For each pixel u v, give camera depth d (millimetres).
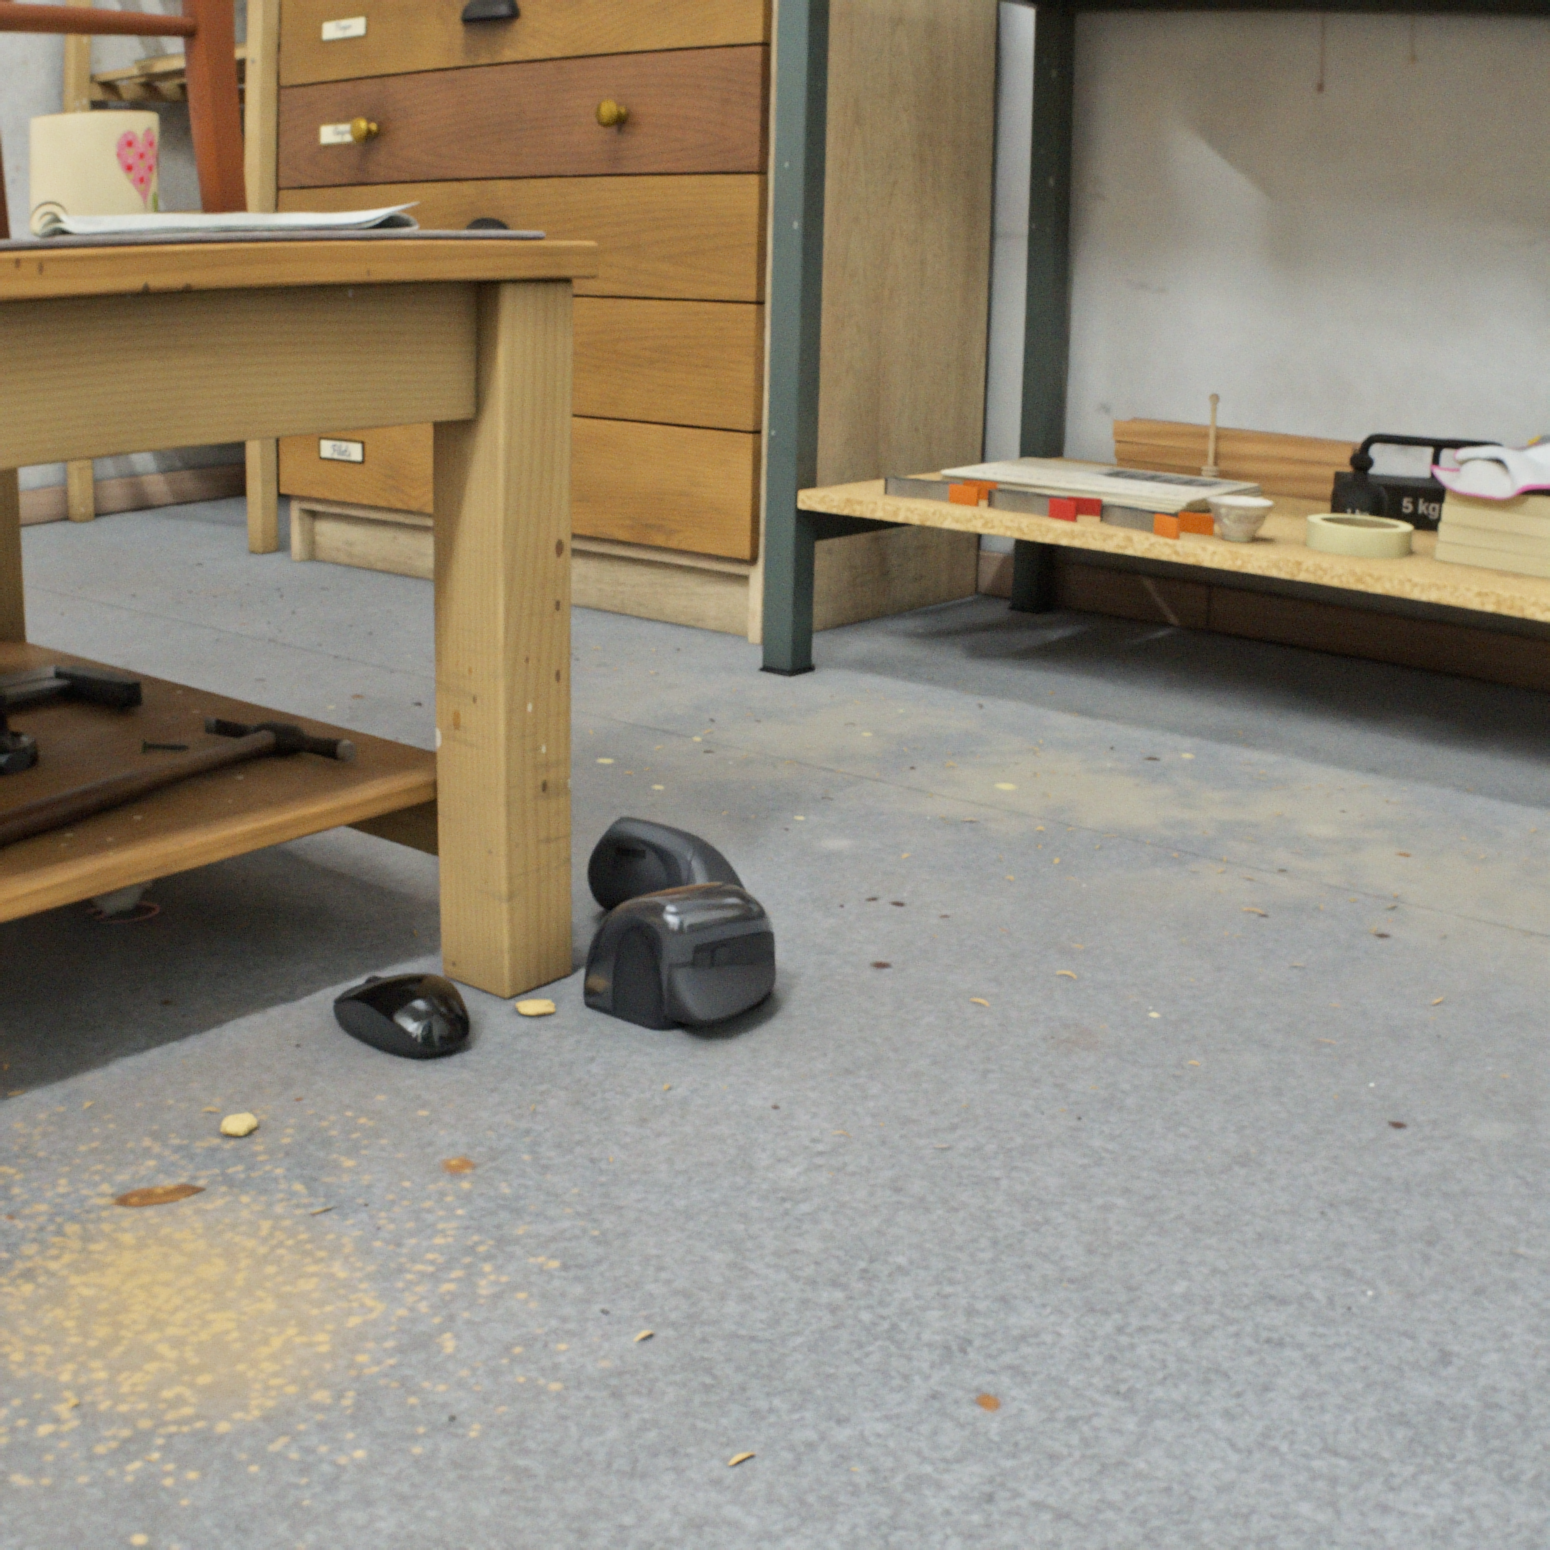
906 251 2288
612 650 2161
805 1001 1181
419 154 2368
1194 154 2244
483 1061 1080
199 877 1370
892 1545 669
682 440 2190
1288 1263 872
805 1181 951
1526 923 1339
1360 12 2022
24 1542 636
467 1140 983
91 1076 1034
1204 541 1745
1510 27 1958
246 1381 755
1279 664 2195
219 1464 697
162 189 3132
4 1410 717
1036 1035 1137
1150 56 2249
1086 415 2419
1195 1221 913
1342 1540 664
